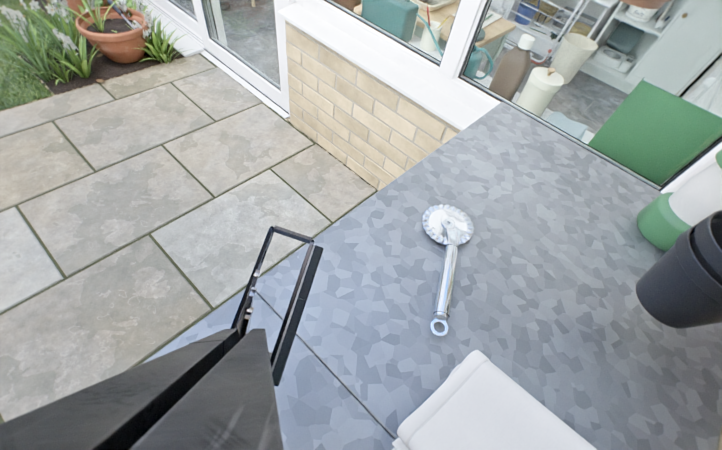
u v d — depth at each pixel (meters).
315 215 1.554
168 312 1.210
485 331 0.383
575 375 0.367
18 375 1.039
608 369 0.376
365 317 0.373
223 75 2.084
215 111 1.878
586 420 0.341
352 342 0.355
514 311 0.403
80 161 1.549
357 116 1.499
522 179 0.545
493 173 0.543
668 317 0.345
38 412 0.064
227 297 1.275
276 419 0.062
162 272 1.294
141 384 0.077
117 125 1.713
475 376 0.278
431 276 0.415
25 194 1.410
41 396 1.016
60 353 1.089
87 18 1.931
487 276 0.426
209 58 2.167
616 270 0.461
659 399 0.365
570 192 0.542
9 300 1.160
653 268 0.357
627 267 0.467
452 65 1.134
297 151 1.785
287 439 0.297
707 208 0.434
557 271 0.446
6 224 1.320
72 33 1.994
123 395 0.072
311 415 0.311
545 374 0.363
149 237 1.376
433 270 0.421
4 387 1.016
